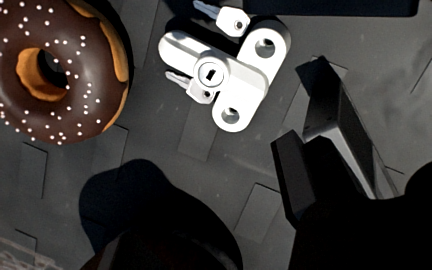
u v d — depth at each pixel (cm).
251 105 27.2
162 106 30.7
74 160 35.1
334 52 26.0
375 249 7.0
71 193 36.8
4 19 26.1
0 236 41.8
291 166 9.9
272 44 26.7
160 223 33.8
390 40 24.9
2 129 35.6
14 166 37.1
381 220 7.4
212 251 32.7
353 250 6.6
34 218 39.4
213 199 33.2
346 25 25.1
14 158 36.7
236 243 34.6
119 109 28.9
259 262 34.9
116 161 33.9
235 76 25.5
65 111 27.8
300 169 9.5
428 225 6.4
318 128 21.9
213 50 25.7
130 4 27.8
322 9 15.5
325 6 15.5
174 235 32.3
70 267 41.2
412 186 6.9
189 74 26.8
